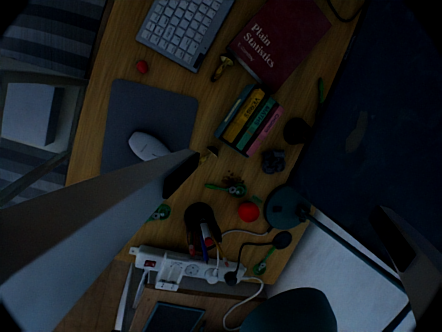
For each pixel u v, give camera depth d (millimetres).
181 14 423
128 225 57
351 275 546
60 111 946
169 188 73
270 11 445
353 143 299
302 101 556
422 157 206
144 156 479
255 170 591
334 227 649
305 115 570
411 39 242
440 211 176
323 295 266
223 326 763
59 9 920
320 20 471
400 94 248
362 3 502
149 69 460
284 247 698
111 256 52
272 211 623
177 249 619
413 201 204
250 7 460
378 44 296
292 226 658
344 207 284
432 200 186
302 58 492
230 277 619
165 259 540
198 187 572
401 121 239
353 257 559
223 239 641
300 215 614
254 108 455
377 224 83
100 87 451
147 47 446
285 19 457
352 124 311
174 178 75
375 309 456
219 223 620
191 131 518
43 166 791
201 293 707
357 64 329
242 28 456
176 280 582
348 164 299
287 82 532
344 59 361
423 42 223
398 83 253
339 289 564
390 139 248
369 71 303
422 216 191
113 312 1564
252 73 494
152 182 64
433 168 193
